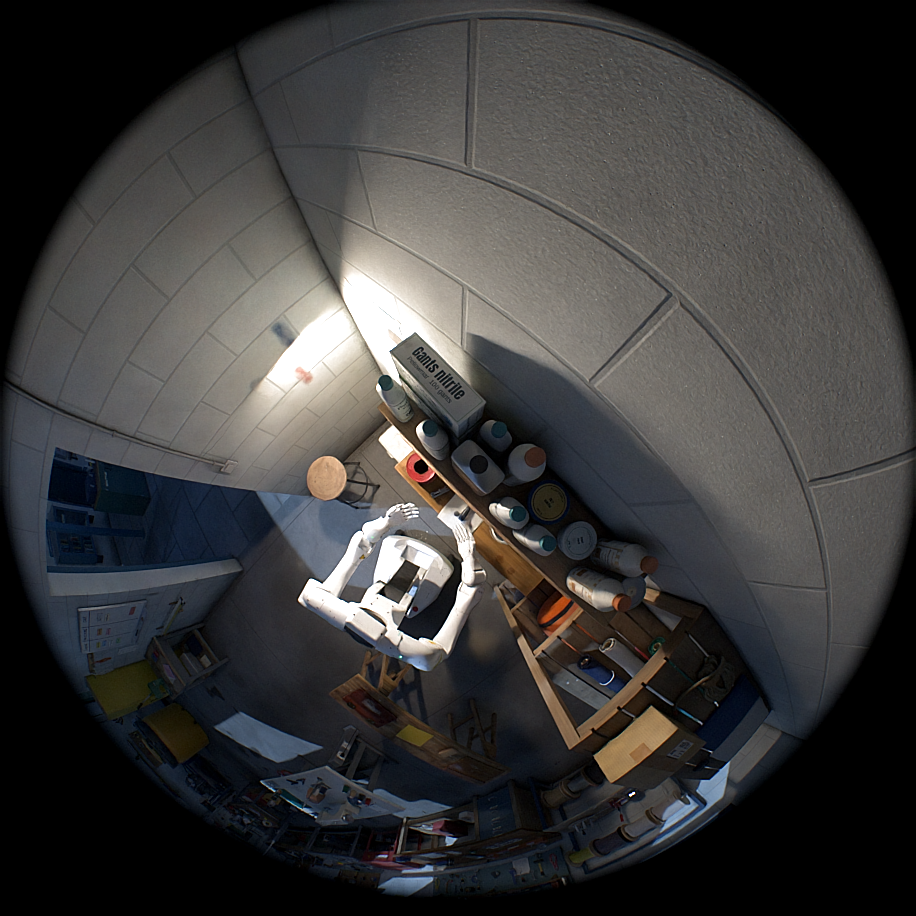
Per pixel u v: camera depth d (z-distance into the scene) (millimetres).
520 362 459
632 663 801
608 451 439
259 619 1949
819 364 73
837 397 64
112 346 321
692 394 221
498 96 102
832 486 87
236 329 740
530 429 642
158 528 2094
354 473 2322
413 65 83
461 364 667
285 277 755
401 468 1433
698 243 115
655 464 351
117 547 1923
